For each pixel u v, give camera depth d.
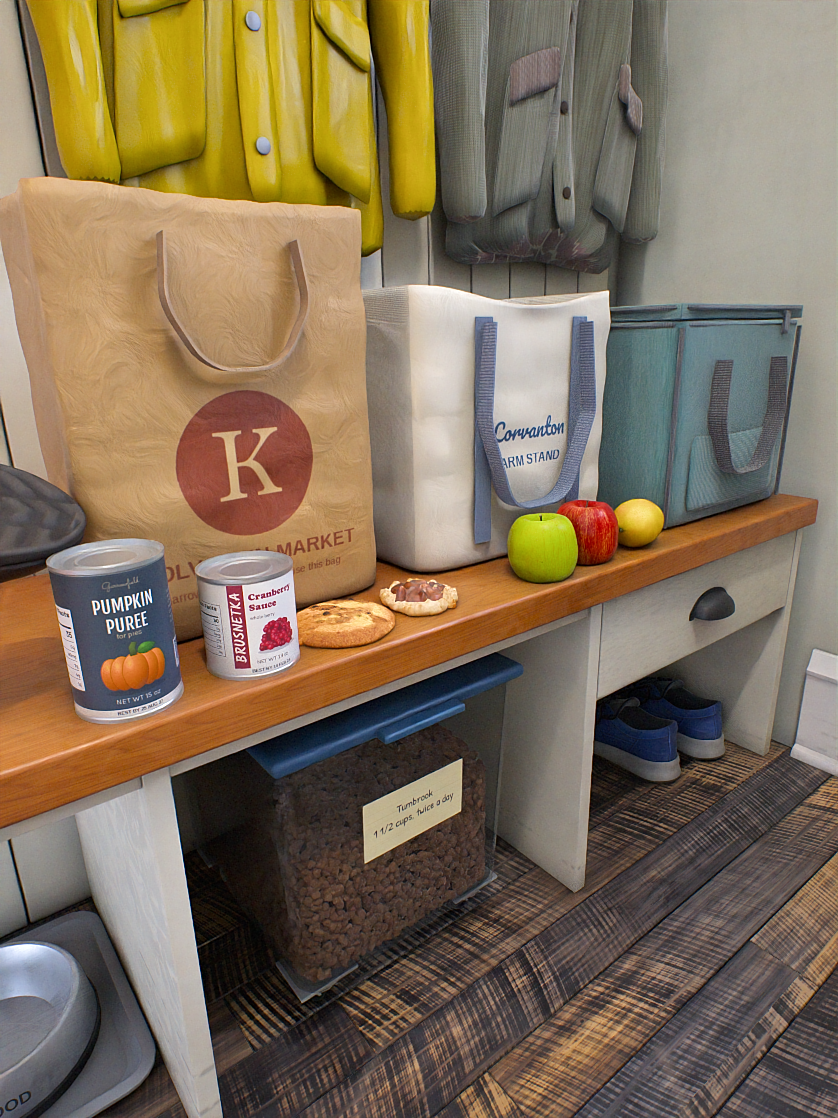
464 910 0.909
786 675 1.224
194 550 0.597
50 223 0.482
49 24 0.618
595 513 0.774
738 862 0.979
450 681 0.744
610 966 0.823
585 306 0.805
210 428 0.581
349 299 0.635
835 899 0.912
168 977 0.598
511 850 1.012
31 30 0.692
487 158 0.984
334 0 0.765
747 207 1.114
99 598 0.459
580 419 0.834
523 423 0.785
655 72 1.088
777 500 1.072
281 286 0.587
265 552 0.587
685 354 0.853
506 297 1.149
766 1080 0.694
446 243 0.999
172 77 0.700
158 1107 0.683
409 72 0.834
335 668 0.574
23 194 0.479
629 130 1.083
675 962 0.827
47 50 0.631
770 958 0.829
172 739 0.499
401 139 0.862
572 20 1.002
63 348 0.508
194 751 0.512
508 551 0.756
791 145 1.047
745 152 1.100
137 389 0.537
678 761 1.154
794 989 0.789
